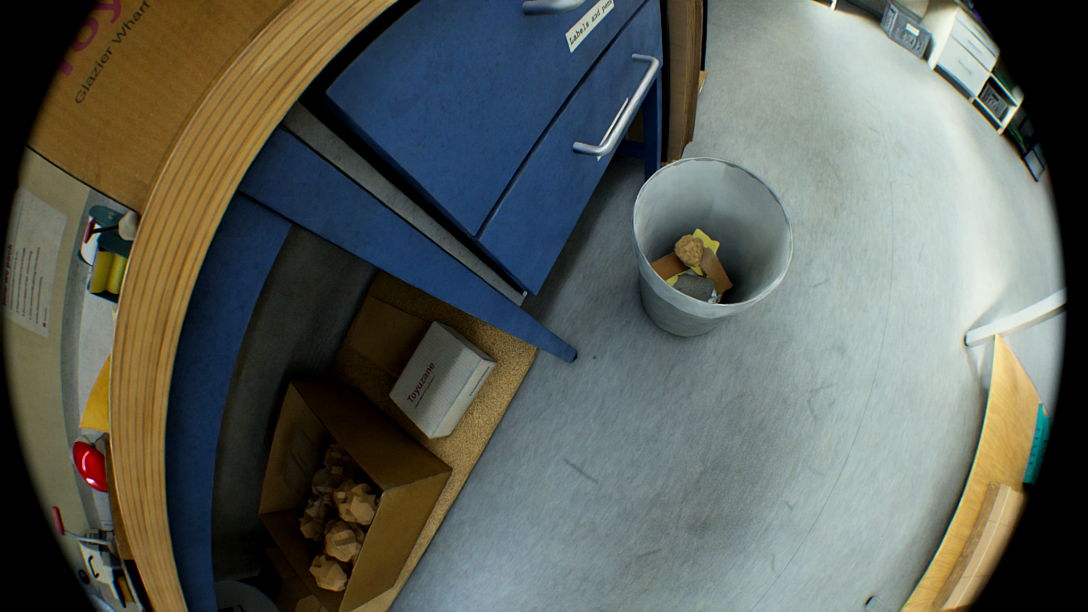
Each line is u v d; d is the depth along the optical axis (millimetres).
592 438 816
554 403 875
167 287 68
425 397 663
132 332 55
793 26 936
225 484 645
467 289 313
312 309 843
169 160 53
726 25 1064
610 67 308
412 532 615
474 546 816
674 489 707
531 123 245
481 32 155
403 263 227
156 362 67
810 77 847
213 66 90
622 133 427
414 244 229
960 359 387
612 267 929
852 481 511
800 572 480
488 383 716
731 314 500
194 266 77
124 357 51
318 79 470
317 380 947
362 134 138
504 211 272
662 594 611
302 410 671
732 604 525
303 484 718
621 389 829
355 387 822
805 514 545
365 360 853
